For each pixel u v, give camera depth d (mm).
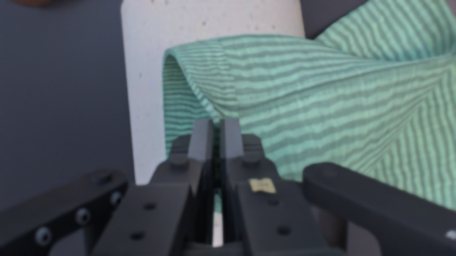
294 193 80
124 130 347
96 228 97
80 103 357
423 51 255
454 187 267
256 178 99
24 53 368
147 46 218
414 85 207
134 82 230
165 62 187
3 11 370
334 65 192
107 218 97
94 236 98
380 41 270
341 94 182
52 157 371
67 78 358
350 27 272
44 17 359
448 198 269
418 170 275
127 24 232
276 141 168
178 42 208
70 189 96
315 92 178
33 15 362
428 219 81
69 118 362
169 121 200
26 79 371
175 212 74
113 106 348
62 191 95
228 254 74
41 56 364
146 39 218
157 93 215
